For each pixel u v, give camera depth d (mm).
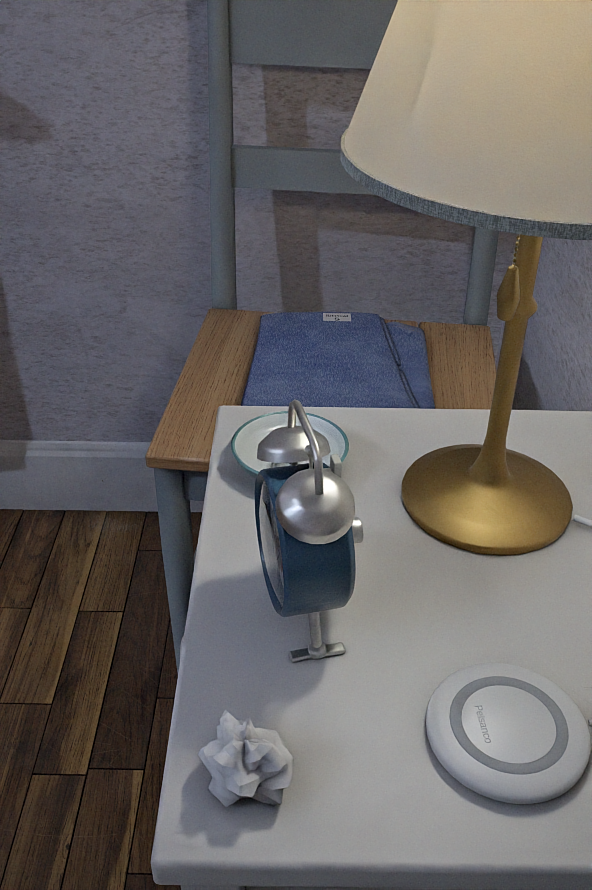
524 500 658
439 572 619
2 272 1307
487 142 433
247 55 1058
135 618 1345
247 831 457
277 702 525
